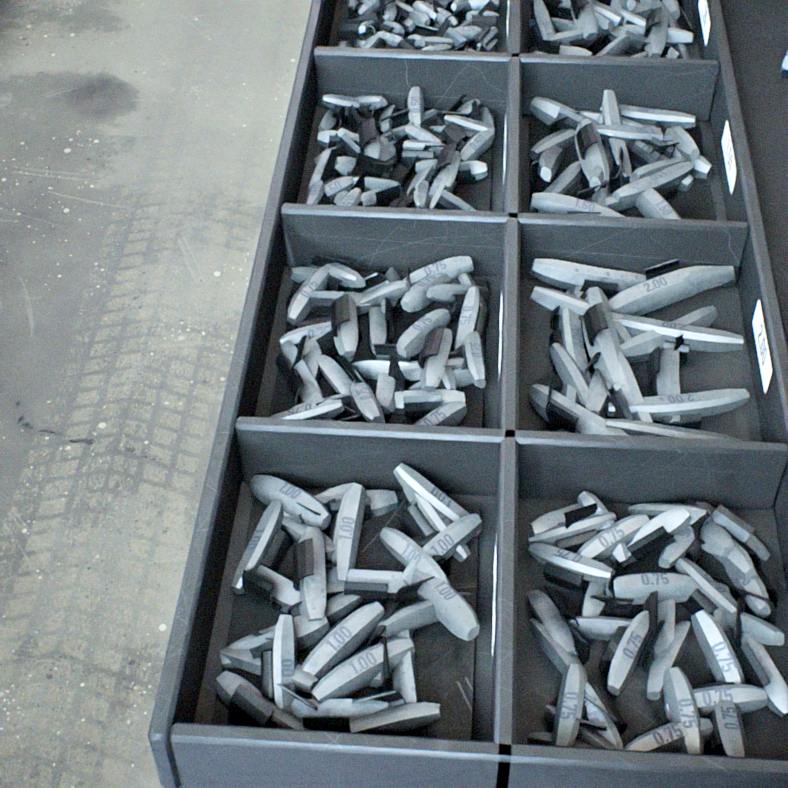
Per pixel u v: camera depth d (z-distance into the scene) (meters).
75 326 1.882
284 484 0.586
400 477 0.580
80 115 2.246
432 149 0.765
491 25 0.870
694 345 0.653
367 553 0.580
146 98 2.280
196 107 2.261
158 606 1.549
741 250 0.685
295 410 0.619
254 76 2.326
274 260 0.679
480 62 0.791
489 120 0.791
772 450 0.571
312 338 0.662
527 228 0.685
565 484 0.594
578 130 0.770
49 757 1.414
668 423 0.620
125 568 1.587
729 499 0.594
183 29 2.436
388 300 0.673
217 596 0.563
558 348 0.644
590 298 0.665
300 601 0.543
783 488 0.582
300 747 0.475
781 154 0.787
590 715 0.511
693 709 0.506
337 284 0.679
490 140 0.775
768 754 0.515
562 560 0.557
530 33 0.859
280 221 0.694
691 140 0.759
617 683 0.520
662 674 0.525
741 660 0.527
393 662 0.528
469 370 0.639
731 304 0.696
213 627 0.557
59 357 1.839
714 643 0.525
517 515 0.549
